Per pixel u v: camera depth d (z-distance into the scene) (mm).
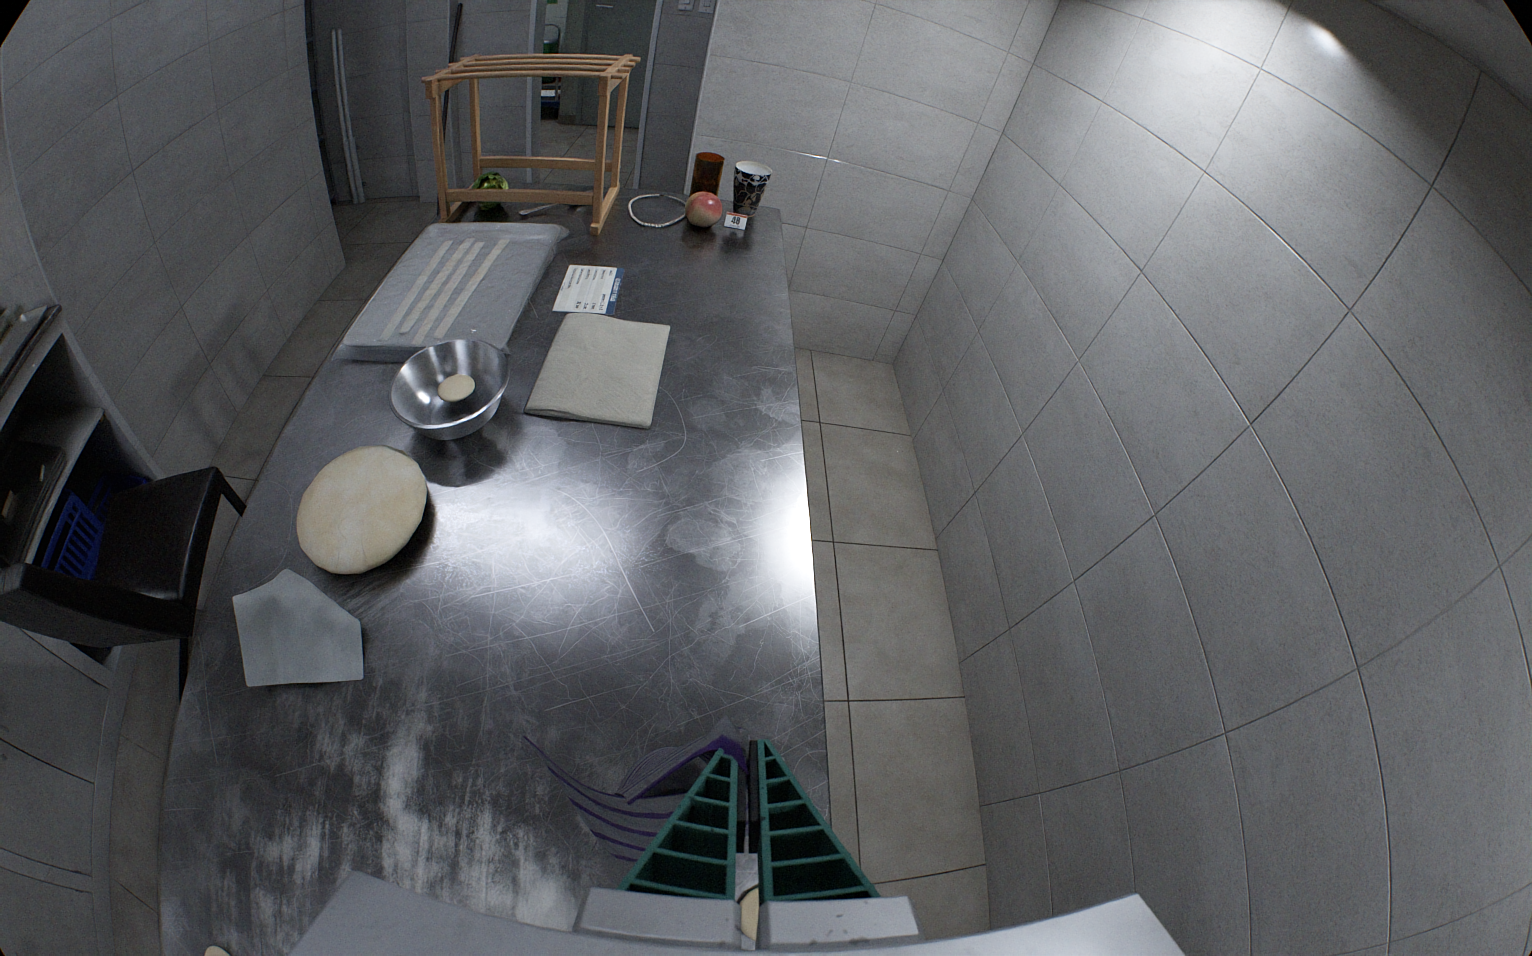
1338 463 508
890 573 1733
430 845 389
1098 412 1101
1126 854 787
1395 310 374
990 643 1443
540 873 405
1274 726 558
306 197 1586
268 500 532
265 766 366
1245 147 603
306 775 381
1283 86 462
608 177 2968
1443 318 286
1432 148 206
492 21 1794
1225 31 538
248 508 516
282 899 292
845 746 1380
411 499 552
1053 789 1064
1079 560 1130
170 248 890
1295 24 363
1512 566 179
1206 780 664
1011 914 1058
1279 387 623
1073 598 1133
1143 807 788
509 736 475
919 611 1673
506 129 2329
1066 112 1130
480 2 1687
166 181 752
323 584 501
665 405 766
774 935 66
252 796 341
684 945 64
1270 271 615
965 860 1233
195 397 1204
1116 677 955
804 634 612
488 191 897
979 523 1582
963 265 1760
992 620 1451
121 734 722
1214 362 768
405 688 470
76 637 451
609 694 526
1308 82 402
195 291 1084
